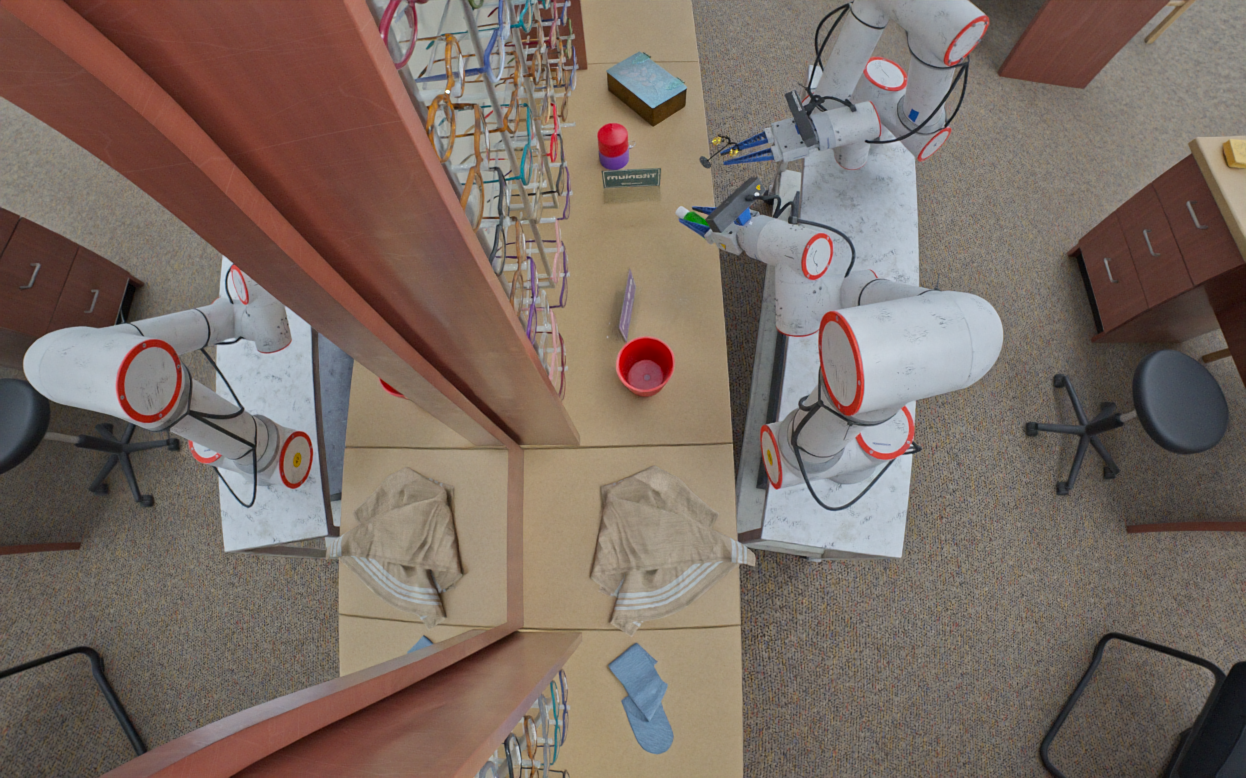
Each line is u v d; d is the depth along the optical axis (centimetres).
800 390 121.9
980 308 59.7
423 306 51.0
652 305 123.3
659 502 110.4
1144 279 166.8
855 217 134.5
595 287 124.7
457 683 56.7
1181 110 240.0
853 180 137.8
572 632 103.5
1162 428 132.9
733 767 95.3
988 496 183.3
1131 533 176.5
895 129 125.2
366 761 30.6
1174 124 237.1
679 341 120.8
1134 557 173.7
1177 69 249.0
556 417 92.5
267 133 27.2
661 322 122.1
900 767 156.5
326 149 29.4
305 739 32.8
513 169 80.2
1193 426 132.7
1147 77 247.2
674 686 100.6
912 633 170.5
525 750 96.7
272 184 31.7
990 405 193.2
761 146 226.6
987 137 230.7
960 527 180.5
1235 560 172.3
